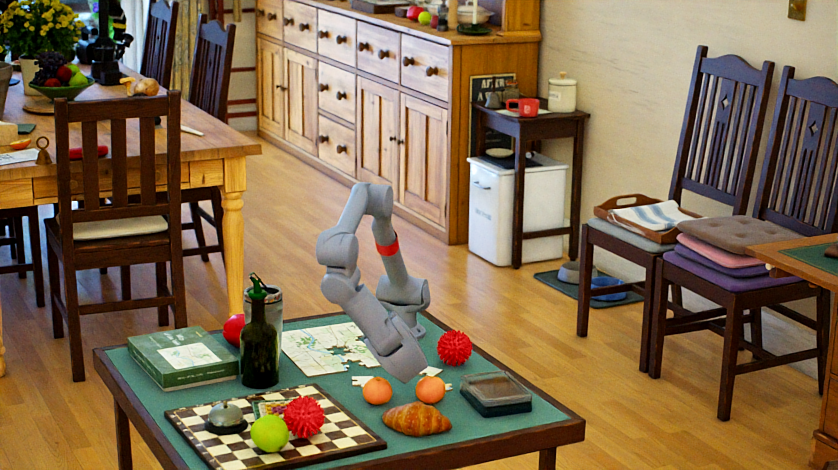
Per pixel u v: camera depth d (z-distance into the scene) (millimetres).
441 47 6118
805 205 4594
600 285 5725
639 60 5573
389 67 6640
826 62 4587
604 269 5995
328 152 7495
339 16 7113
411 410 2582
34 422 4310
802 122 4619
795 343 4911
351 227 2629
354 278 2632
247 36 8509
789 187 4679
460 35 6122
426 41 6244
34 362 4803
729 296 4343
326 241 2580
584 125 6014
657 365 4791
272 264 5979
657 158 5557
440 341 3078
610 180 5889
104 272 5790
